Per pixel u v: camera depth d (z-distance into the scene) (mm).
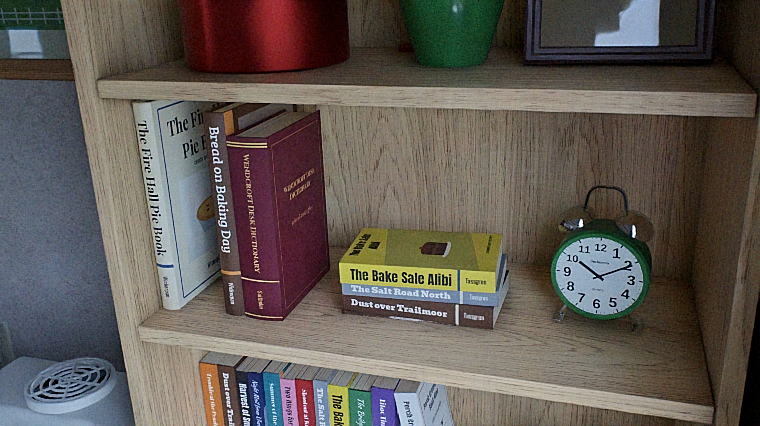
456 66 698
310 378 866
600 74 629
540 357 699
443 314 761
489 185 892
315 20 703
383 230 848
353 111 914
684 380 654
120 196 746
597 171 846
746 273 563
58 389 990
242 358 913
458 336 743
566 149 848
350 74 677
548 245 894
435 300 760
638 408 637
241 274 783
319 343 739
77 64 689
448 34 678
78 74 692
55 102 1079
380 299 780
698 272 792
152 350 818
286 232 780
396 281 755
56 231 1163
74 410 967
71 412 963
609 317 730
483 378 675
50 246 1178
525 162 868
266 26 684
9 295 1244
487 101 588
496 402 991
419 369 694
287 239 783
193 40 715
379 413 844
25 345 1273
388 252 785
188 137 815
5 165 1150
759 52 538
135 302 782
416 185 921
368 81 635
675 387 644
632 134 820
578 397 652
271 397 890
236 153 732
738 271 564
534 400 972
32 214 1167
